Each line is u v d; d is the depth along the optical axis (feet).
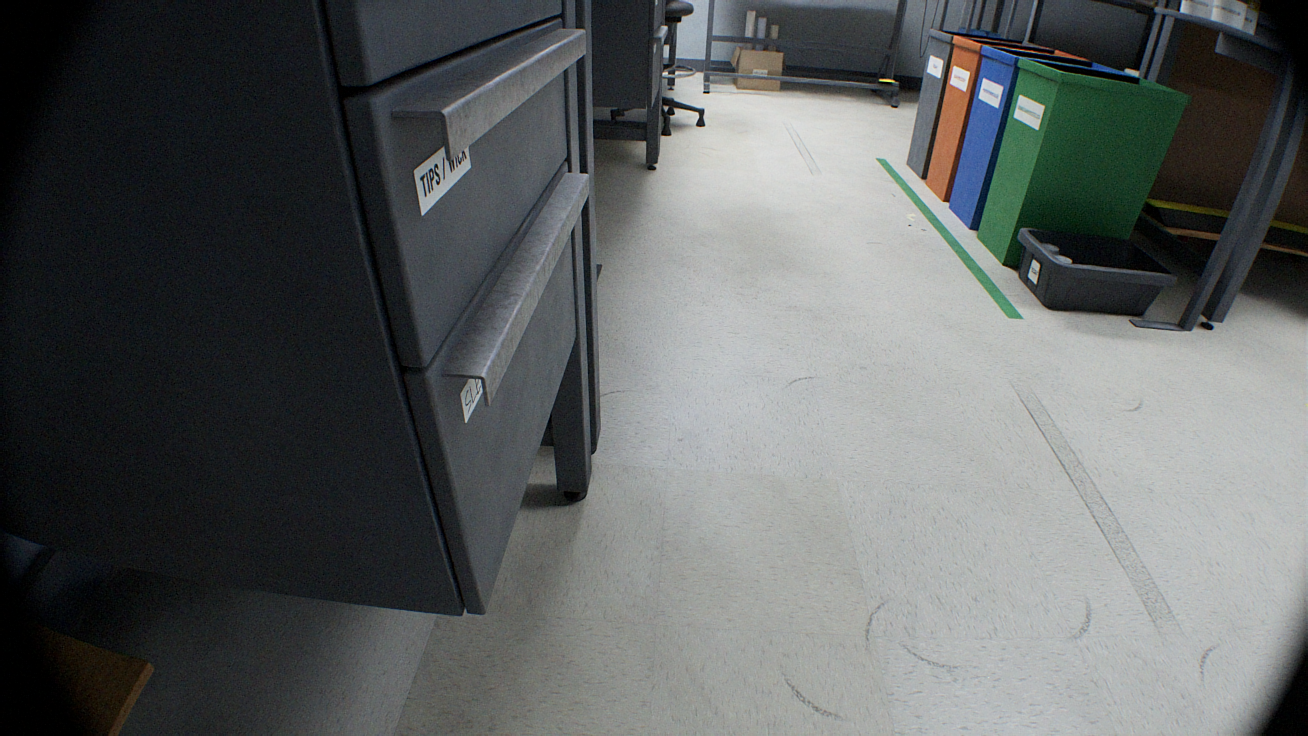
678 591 2.849
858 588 2.899
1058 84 5.120
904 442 3.807
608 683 2.463
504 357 1.260
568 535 3.089
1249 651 2.537
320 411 1.135
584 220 2.717
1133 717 2.328
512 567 2.912
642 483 3.416
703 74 14.515
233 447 1.208
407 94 0.912
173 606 2.563
